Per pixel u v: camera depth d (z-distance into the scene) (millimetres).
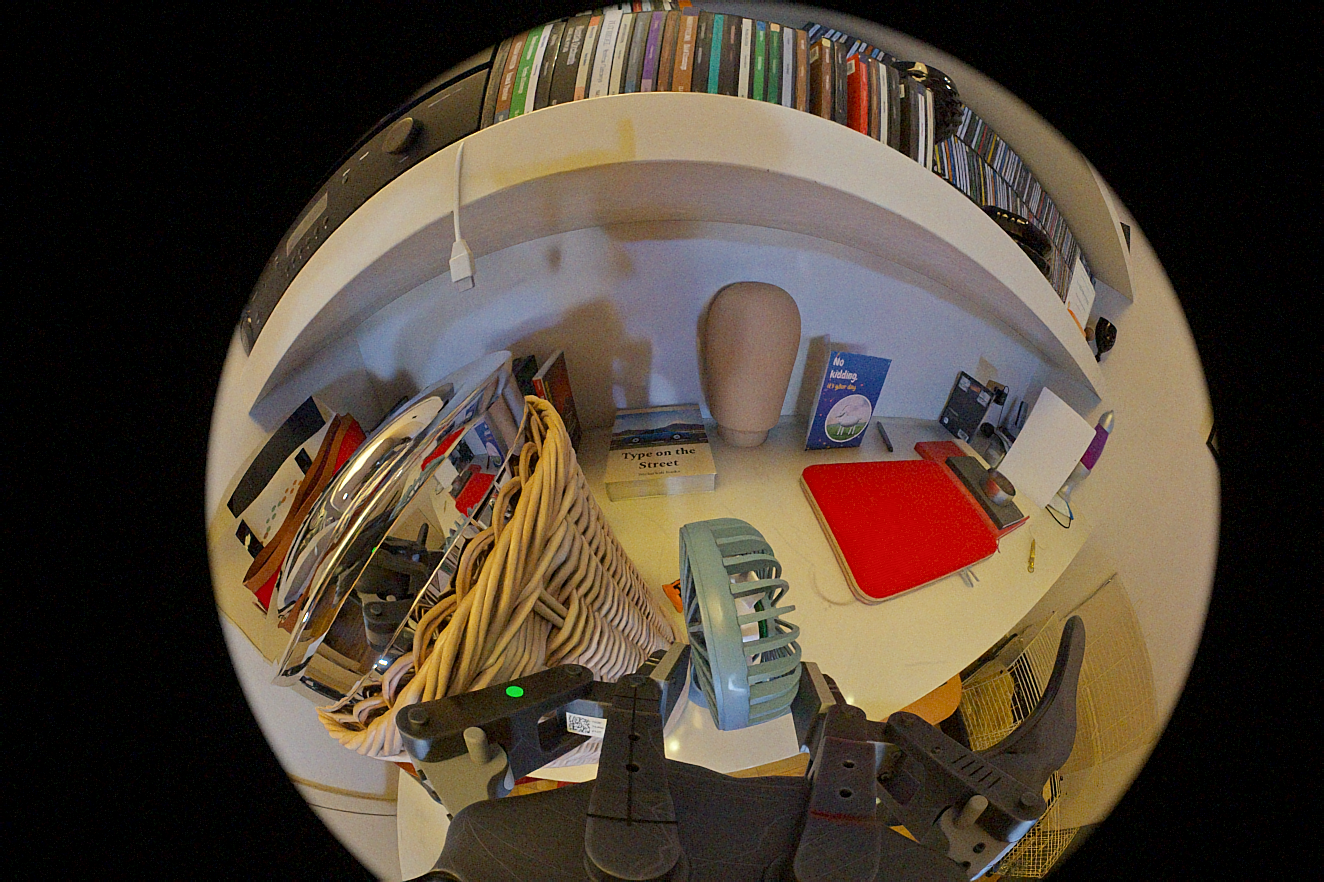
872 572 332
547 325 404
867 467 481
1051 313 160
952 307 462
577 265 342
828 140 78
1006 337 515
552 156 69
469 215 88
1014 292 154
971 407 594
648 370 518
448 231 96
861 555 350
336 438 143
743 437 535
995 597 322
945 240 130
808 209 184
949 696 405
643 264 369
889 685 256
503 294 334
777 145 86
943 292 434
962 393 615
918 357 571
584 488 126
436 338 333
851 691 257
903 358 572
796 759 679
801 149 87
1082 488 482
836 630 310
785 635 90
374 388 323
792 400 626
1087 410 407
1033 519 453
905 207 113
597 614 110
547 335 417
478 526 63
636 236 330
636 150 81
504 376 74
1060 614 545
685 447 473
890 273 411
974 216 101
